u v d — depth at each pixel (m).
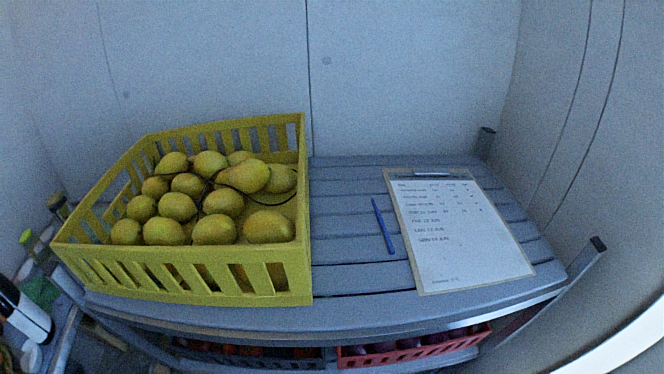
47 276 0.202
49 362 0.192
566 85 0.312
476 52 0.452
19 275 0.299
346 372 0.543
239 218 0.416
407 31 0.433
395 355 0.478
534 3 0.313
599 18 0.167
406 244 0.375
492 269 0.323
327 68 0.487
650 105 0.126
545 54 0.345
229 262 0.224
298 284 0.257
